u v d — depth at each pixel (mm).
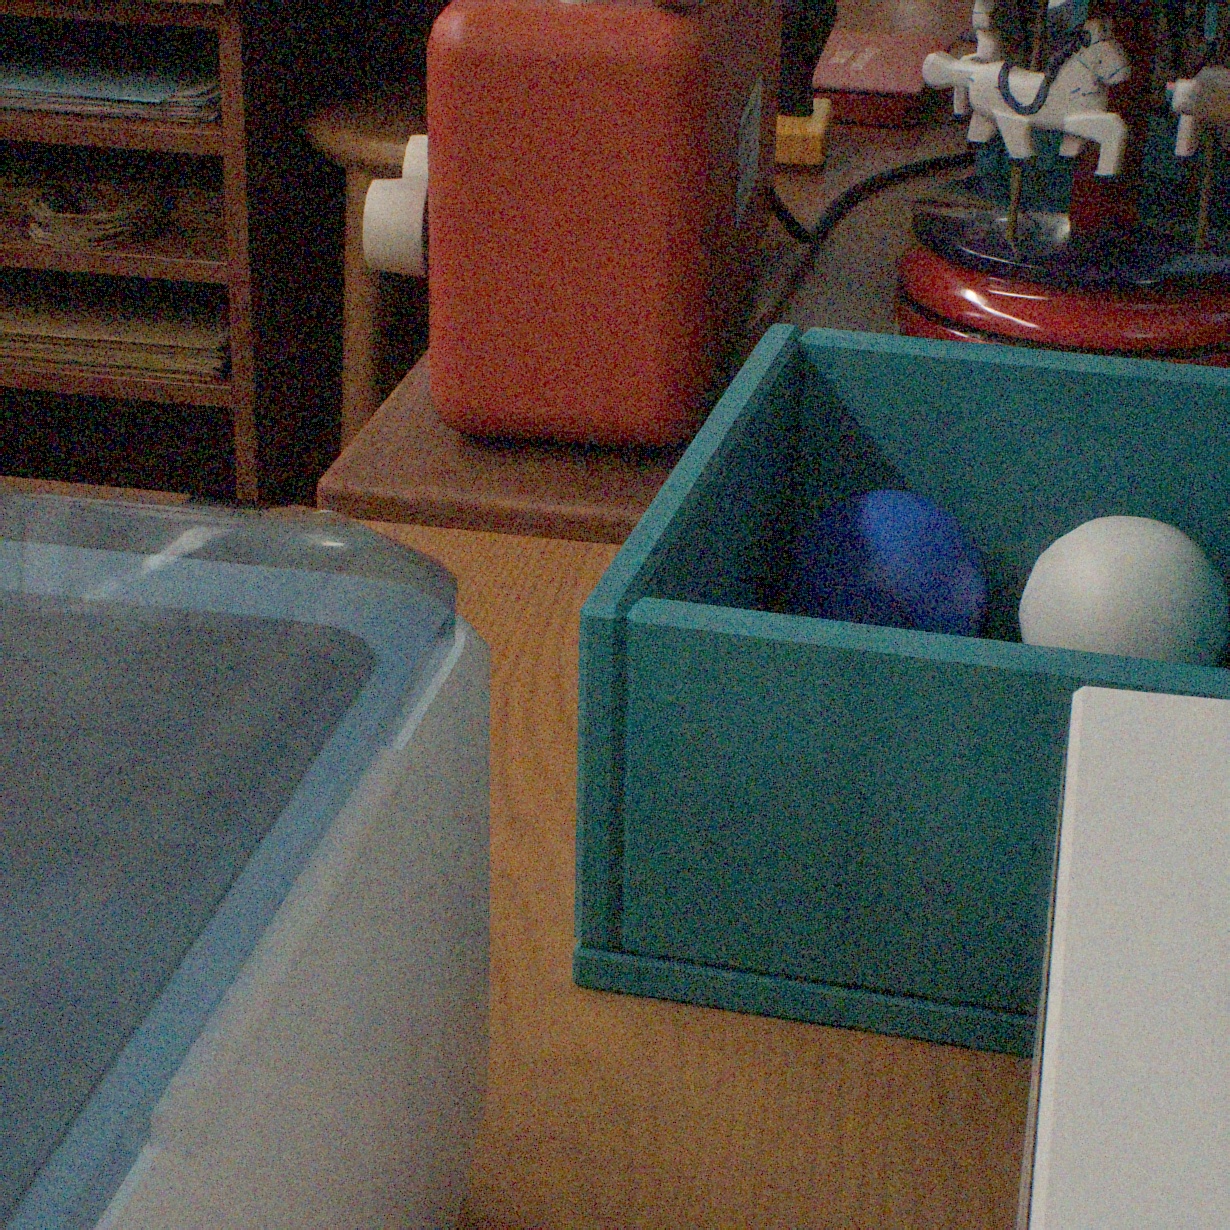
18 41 2198
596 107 670
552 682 595
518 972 487
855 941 464
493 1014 474
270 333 2117
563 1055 463
